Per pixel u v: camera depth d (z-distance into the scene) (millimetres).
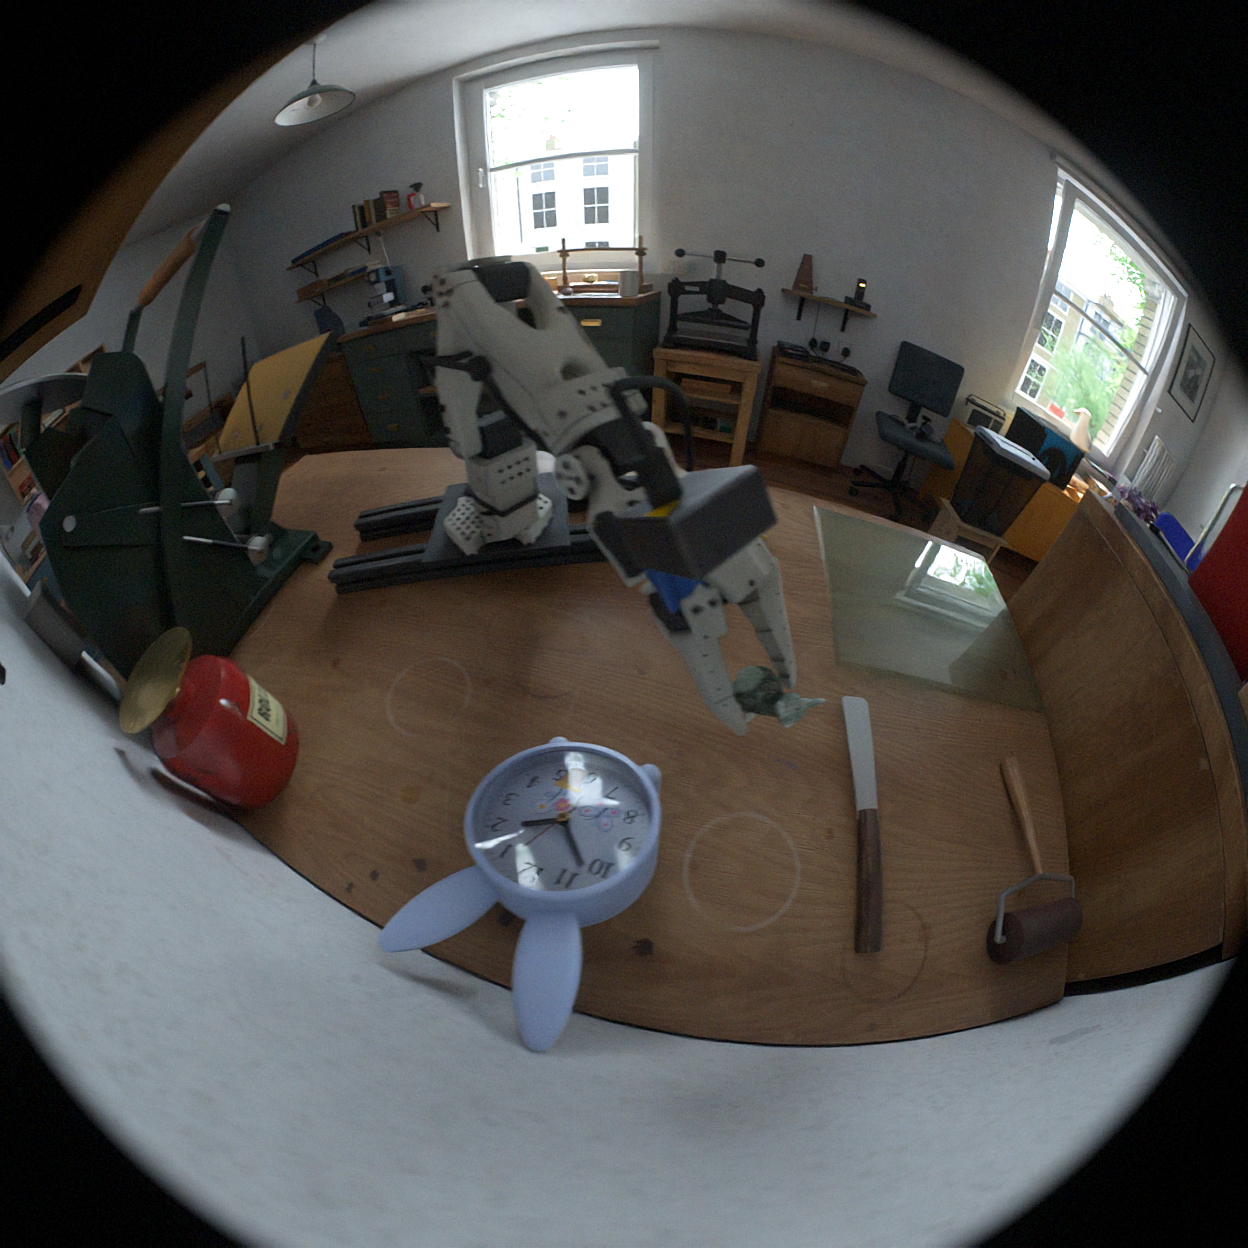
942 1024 144
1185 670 99
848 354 1606
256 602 368
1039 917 145
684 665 331
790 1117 73
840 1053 142
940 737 282
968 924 186
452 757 284
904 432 1561
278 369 362
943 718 292
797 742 288
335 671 330
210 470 1143
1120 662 189
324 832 243
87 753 94
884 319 1388
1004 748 268
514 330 162
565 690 318
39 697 71
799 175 898
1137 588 166
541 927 161
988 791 247
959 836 229
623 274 1275
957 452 1536
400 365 1796
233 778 211
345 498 517
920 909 202
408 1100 53
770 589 208
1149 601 149
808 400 1939
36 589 122
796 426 1853
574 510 455
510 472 285
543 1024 122
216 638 319
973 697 303
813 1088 97
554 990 136
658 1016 181
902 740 283
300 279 1687
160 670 167
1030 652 343
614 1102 83
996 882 199
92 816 62
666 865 240
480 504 305
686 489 133
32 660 82
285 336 2131
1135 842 120
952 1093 58
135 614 211
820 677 322
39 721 59
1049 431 1032
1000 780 251
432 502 436
